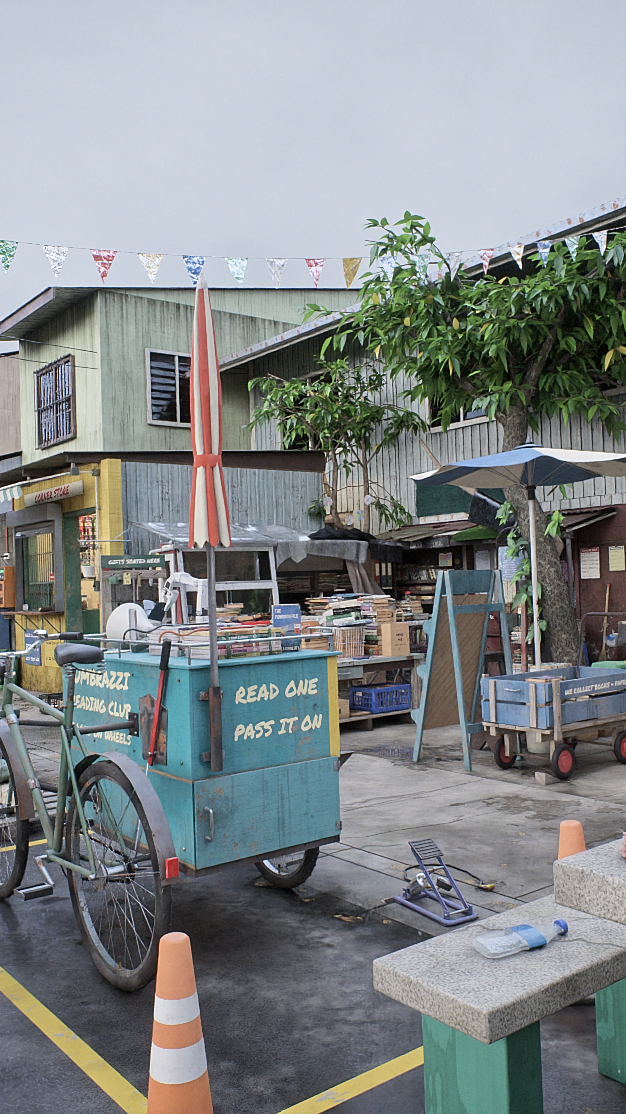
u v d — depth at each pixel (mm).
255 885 3604
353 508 12463
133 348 13282
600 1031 2162
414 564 11382
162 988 1857
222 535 2859
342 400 11459
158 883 2495
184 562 9178
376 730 7228
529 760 5852
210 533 2840
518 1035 1685
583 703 5376
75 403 13625
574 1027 2391
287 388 11753
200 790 2864
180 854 2923
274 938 3061
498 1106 1679
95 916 3326
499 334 8088
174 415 13639
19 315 13458
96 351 13050
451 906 3283
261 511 10650
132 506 9654
